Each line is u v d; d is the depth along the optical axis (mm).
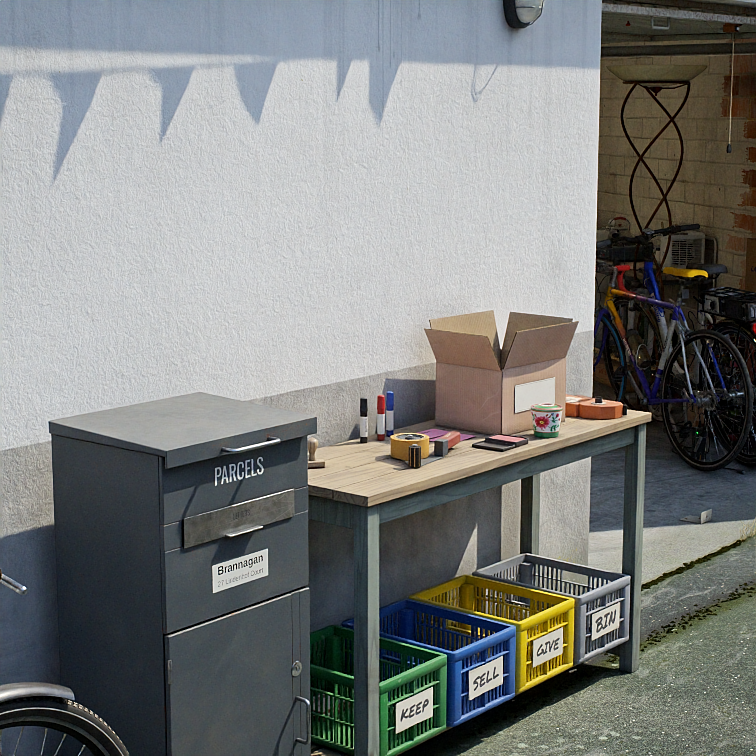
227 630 3366
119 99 3553
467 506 4794
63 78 3424
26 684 2716
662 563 5913
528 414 4393
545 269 4984
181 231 3746
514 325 4637
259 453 3388
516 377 4332
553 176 4961
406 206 4401
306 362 4146
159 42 3627
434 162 4478
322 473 3887
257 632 3441
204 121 3765
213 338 3869
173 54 3664
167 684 3252
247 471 3365
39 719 2743
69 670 3453
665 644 5024
